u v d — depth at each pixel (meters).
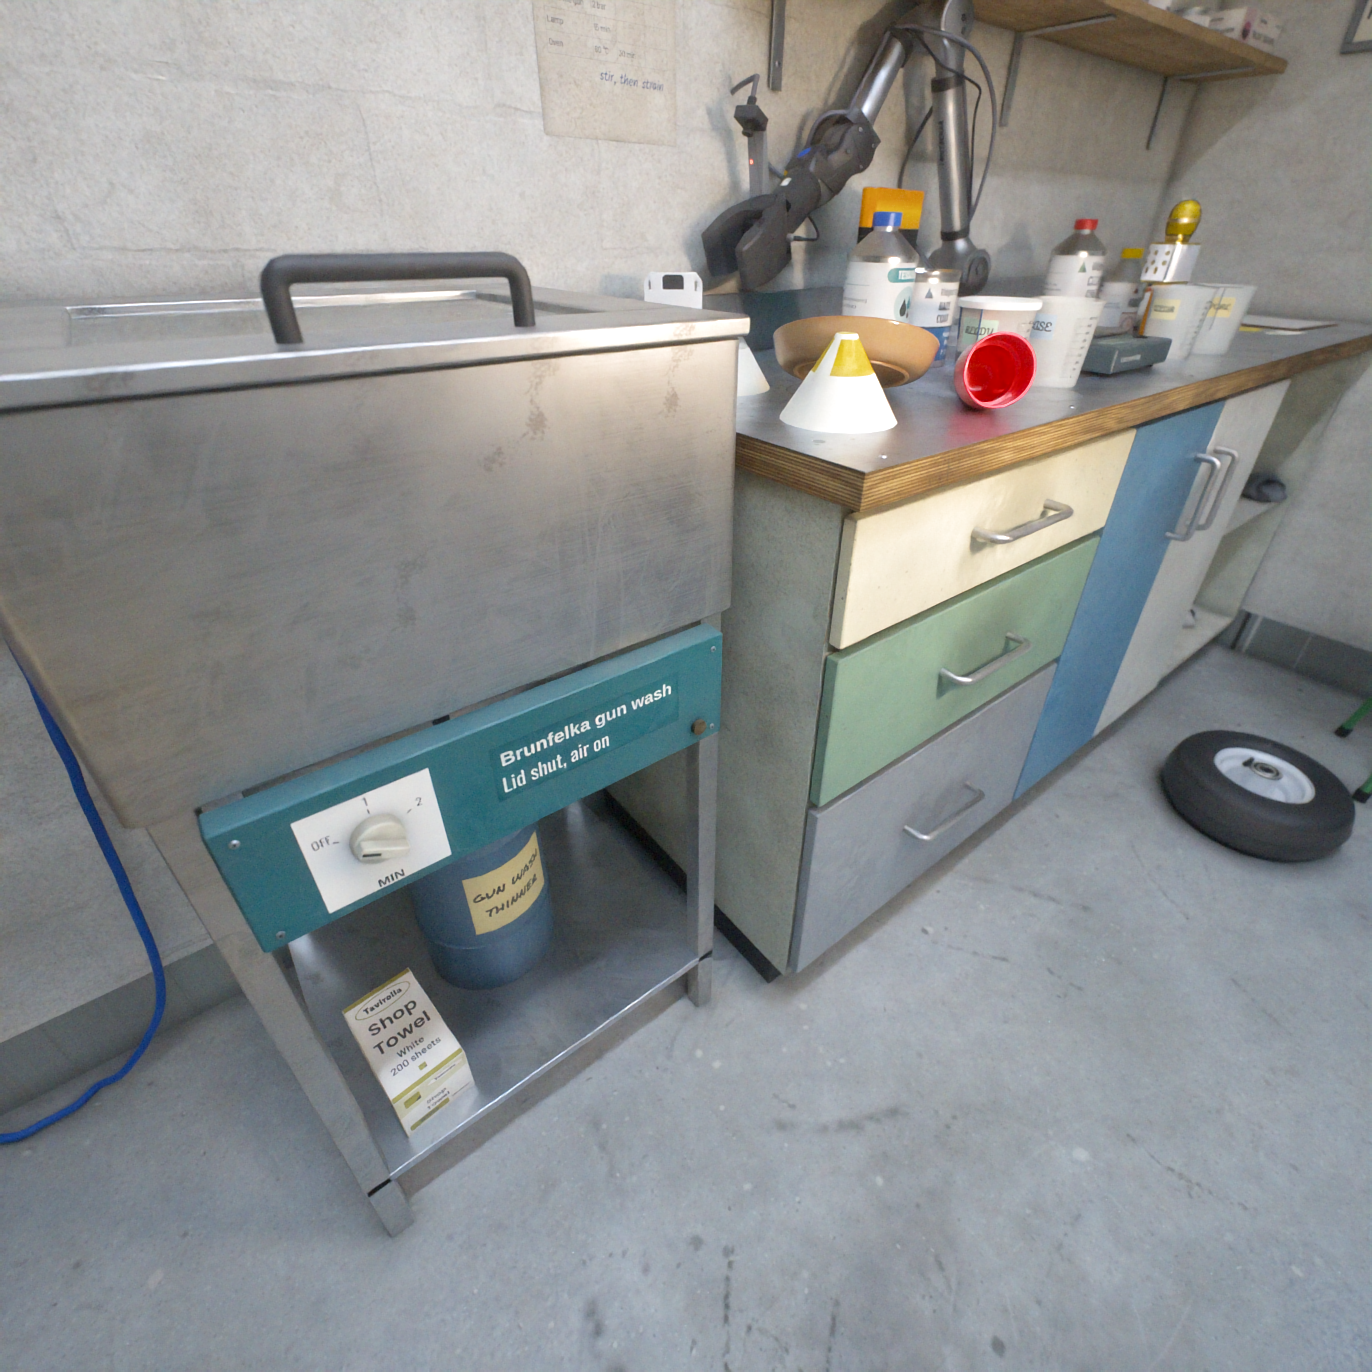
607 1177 0.919
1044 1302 0.815
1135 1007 1.127
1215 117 1.742
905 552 0.723
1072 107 1.485
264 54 0.691
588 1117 0.981
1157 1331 0.795
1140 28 1.260
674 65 0.938
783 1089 1.015
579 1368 0.765
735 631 0.860
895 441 0.692
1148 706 1.844
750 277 1.005
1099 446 0.908
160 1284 0.822
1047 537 0.927
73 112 0.631
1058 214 1.615
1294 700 1.874
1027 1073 1.037
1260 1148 0.955
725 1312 0.805
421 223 0.835
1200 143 1.781
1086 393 0.907
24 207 0.637
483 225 0.878
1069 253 1.234
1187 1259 0.851
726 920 1.204
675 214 1.031
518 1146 0.949
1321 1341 0.789
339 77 0.733
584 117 0.896
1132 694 1.578
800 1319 0.801
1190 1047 1.072
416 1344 0.780
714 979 1.163
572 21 0.843
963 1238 0.867
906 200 1.087
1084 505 0.958
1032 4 1.133
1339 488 1.787
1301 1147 0.956
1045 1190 0.911
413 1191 0.904
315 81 0.723
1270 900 1.310
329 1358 0.770
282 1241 0.858
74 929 0.931
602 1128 0.969
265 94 0.704
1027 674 1.101
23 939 0.898
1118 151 1.657
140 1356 0.770
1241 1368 0.769
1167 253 1.170
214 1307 0.805
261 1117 0.977
